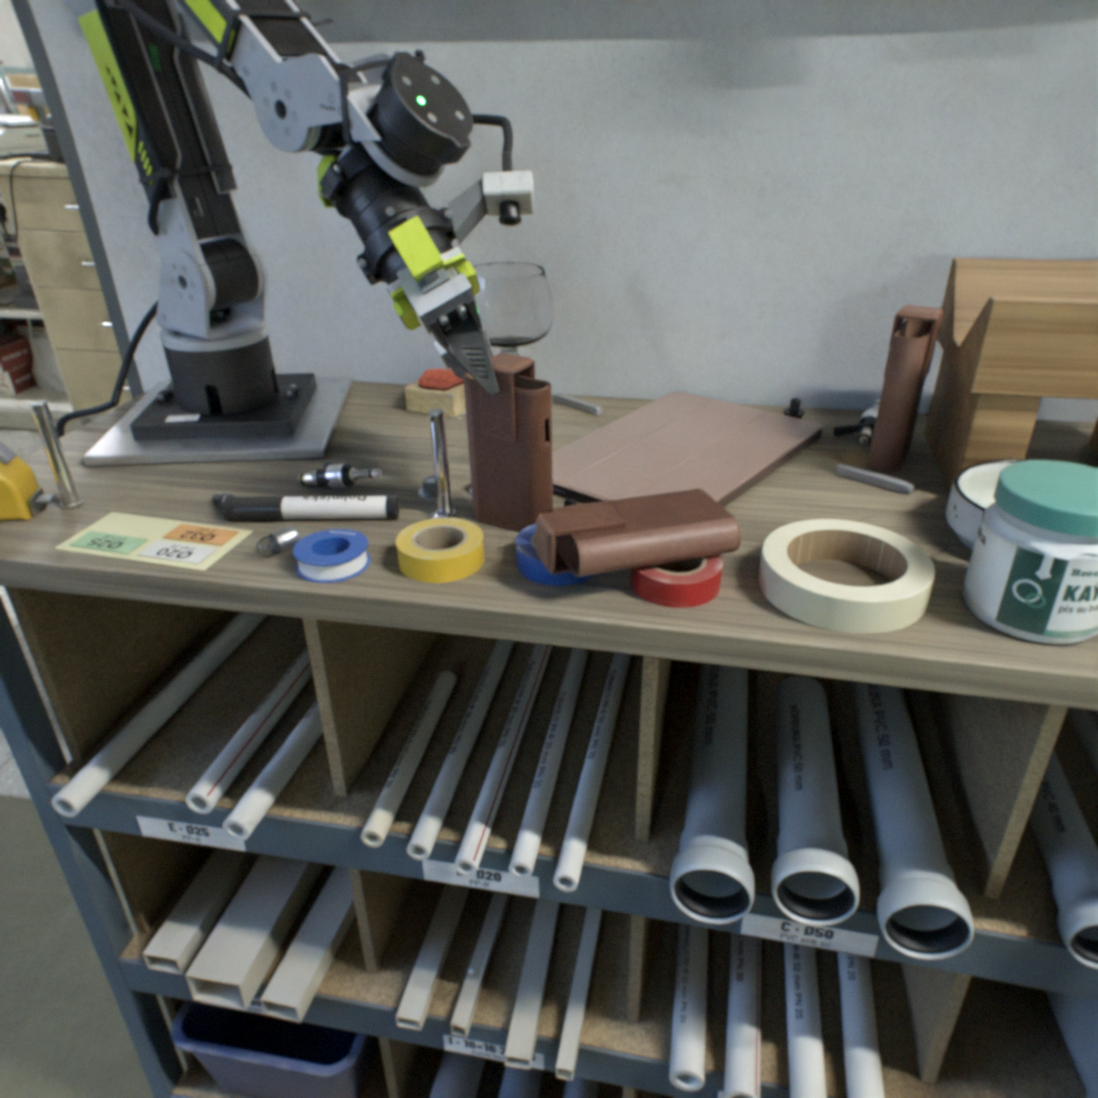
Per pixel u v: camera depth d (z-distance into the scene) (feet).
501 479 2.084
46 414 2.147
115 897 3.044
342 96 1.857
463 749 2.680
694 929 3.043
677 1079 2.680
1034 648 1.702
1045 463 1.760
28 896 4.738
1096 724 2.680
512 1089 3.372
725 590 1.891
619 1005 2.916
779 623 1.779
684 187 2.643
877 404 2.718
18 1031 4.113
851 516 2.193
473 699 2.888
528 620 1.829
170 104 2.320
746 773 2.666
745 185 2.607
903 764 2.465
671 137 2.583
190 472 2.463
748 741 2.789
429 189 2.798
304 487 2.372
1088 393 2.062
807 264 2.682
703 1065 2.676
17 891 4.769
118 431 2.647
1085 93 2.343
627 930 3.159
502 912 3.177
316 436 2.607
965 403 2.236
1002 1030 2.848
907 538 2.090
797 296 2.734
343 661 2.469
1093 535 1.585
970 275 2.366
